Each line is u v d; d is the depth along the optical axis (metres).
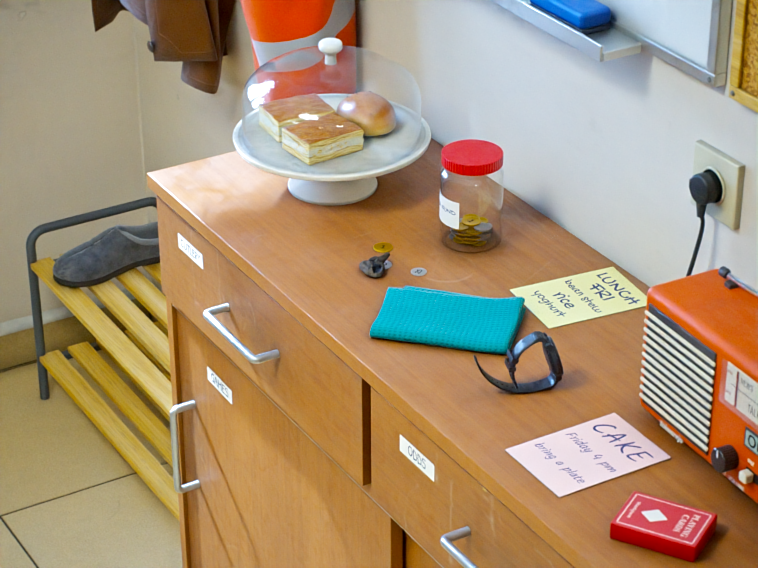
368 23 3.089
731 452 2.155
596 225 2.685
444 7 2.883
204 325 2.839
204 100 3.699
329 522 2.686
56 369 3.875
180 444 3.085
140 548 3.542
